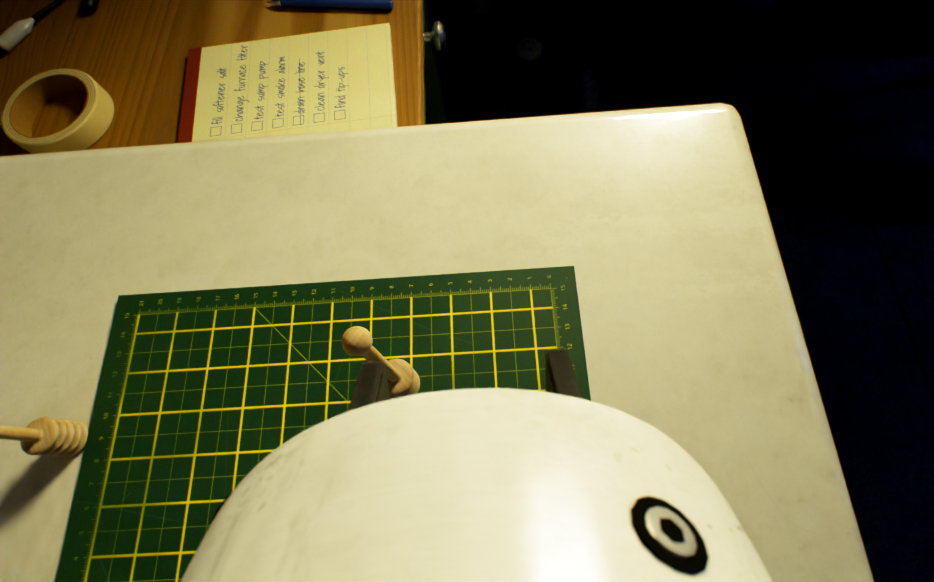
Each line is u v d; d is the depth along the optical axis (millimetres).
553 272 326
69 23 574
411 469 55
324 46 533
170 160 377
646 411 296
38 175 378
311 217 353
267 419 302
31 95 517
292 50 534
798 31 1484
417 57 531
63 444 291
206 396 309
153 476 293
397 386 279
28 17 581
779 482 279
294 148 375
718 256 328
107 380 315
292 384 309
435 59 915
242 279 339
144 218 360
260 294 331
